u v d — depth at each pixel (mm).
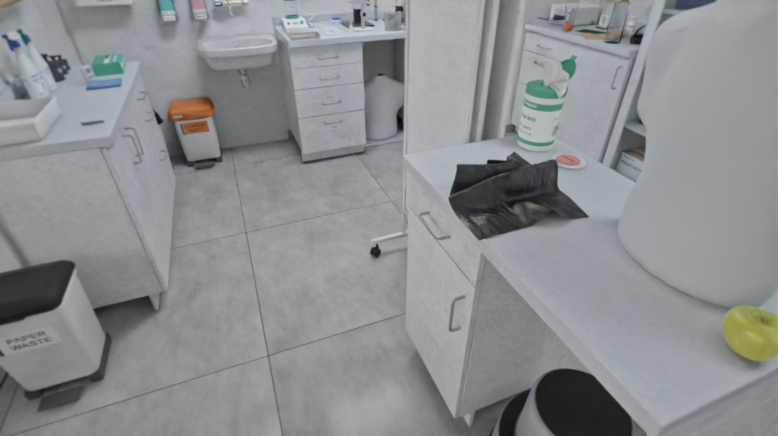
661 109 716
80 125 1546
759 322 614
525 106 1221
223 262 2200
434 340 1401
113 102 1760
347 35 2745
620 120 2584
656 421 563
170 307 1934
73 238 1605
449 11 1348
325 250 2283
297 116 2912
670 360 641
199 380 1616
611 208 998
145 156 2045
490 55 1271
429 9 1467
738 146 602
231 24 2931
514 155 1110
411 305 1557
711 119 624
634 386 604
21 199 1466
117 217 1626
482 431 1448
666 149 712
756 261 666
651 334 682
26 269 1480
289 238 2375
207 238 2376
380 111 3316
